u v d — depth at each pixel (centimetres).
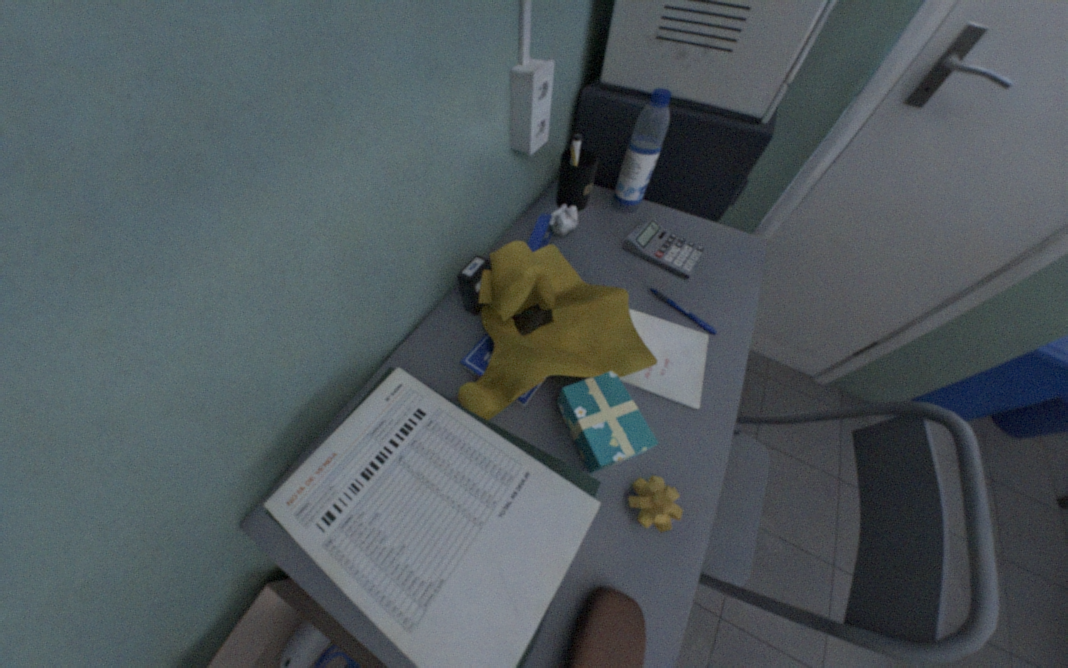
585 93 59.7
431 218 42.2
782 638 81.8
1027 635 75.2
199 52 16.6
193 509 29.5
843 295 96.3
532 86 41.9
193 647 36.9
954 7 46.0
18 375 15.6
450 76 33.6
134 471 23.3
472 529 28.3
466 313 50.9
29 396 16.3
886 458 44.4
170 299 21.0
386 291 41.0
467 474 30.9
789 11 39.6
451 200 44.2
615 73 56.7
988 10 43.8
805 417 56.4
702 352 45.6
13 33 10.9
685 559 32.3
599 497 35.9
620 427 34.7
